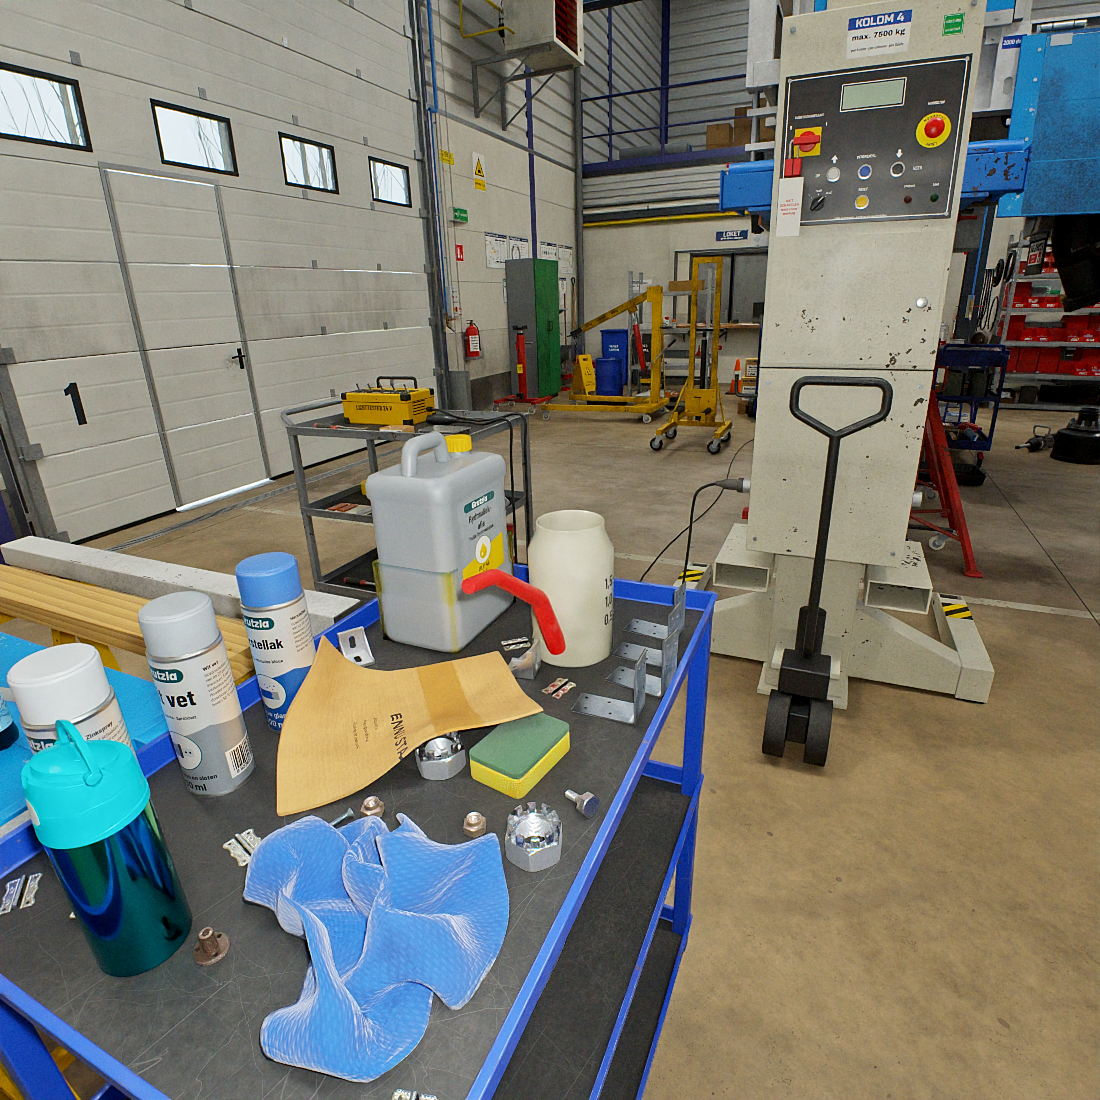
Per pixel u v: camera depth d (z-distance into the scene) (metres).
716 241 10.081
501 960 0.457
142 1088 0.353
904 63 1.360
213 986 0.441
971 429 5.315
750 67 2.508
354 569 2.977
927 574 1.874
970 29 1.296
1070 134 2.114
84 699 0.485
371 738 0.699
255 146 4.867
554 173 9.781
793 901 1.476
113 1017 0.420
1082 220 3.378
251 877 0.480
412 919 0.436
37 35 3.436
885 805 1.746
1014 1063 1.119
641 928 0.844
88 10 3.653
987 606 2.835
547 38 6.930
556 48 7.129
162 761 0.671
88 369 3.974
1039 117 2.136
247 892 0.484
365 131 5.925
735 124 10.704
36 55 3.450
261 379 5.223
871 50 1.378
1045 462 5.215
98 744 0.430
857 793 1.794
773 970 1.321
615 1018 0.734
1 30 3.277
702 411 5.762
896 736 2.021
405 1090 0.376
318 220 5.554
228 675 0.612
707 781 1.868
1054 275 7.024
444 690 0.784
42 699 0.466
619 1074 0.971
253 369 5.138
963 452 5.622
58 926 0.487
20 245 3.532
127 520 4.334
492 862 0.519
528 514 2.707
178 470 4.643
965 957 1.320
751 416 7.561
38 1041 0.550
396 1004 0.422
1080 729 2.004
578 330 7.731
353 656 0.866
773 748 1.883
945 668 2.167
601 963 0.800
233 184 4.741
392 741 0.677
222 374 4.880
